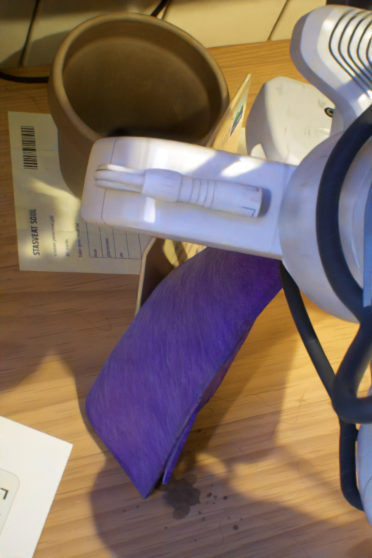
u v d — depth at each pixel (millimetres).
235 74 994
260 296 652
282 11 996
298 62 485
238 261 655
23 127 914
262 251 513
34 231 873
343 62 476
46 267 862
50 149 911
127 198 506
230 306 668
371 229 390
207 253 695
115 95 901
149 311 755
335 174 417
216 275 675
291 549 809
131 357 763
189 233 505
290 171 511
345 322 907
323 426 860
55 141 915
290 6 989
